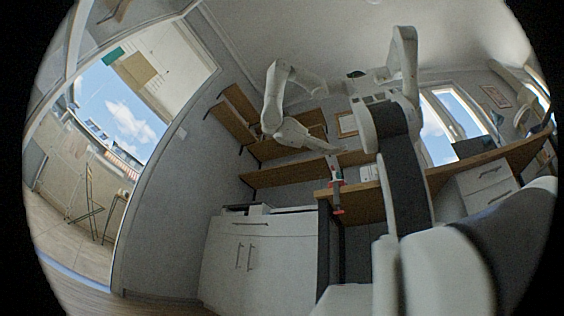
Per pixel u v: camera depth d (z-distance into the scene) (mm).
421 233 87
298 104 2278
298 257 691
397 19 1118
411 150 382
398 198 362
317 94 817
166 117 2507
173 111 2538
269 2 1195
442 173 438
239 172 1554
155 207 723
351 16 1250
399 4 945
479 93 944
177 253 766
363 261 906
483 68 974
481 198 310
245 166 1662
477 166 375
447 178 465
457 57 1149
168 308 496
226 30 1461
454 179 426
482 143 656
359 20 1270
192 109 1113
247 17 1342
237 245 865
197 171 1091
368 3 1051
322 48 1654
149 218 667
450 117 1136
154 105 2242
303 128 604
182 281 713
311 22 1387
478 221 54
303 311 522
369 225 1031
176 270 711
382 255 109
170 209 818
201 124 1192
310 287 583
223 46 1551
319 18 1335
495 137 724
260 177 1482
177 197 889
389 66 637
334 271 869
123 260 438
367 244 962
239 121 1399
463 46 958
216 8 1193
